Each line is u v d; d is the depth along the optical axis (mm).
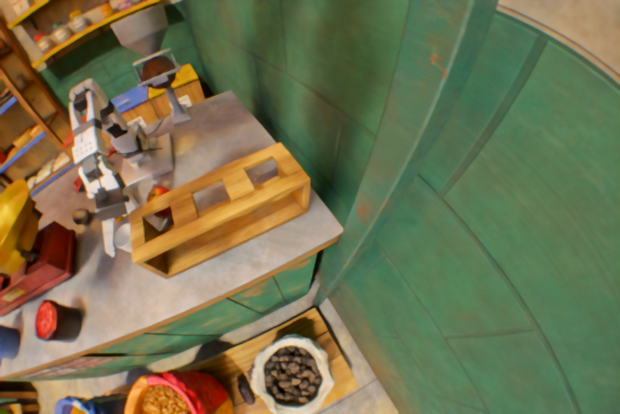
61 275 316
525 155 106
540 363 108
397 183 175
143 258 261
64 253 336
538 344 114
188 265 337
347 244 336
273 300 749
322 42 270
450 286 244
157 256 321
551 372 92
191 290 324
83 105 261
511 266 145
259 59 509
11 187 263
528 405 113
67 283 336
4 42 538
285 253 349
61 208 466
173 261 342
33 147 1198
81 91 257
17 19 466
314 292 1106
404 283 359
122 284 334
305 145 519
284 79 445
